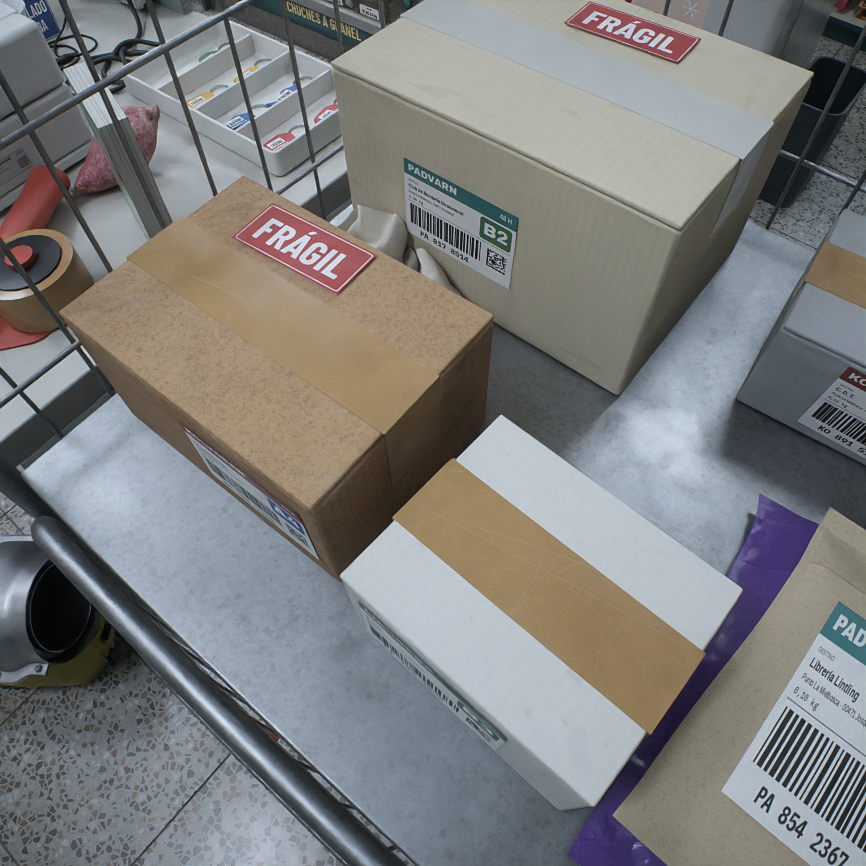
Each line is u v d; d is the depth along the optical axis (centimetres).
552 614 32.6
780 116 42.3
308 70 86.1
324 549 38.8
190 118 45.3
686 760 32.6
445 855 35.8
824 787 31.4
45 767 126.3
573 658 31.5
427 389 37.2
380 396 37.0
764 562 42.1
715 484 47.1
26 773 125.7
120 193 76.6
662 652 31.5
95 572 46.9
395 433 36.9
